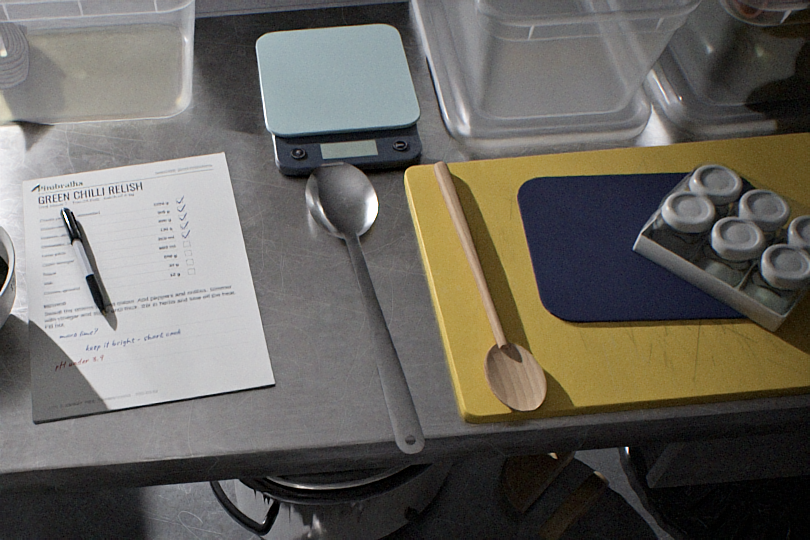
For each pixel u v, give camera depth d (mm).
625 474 1387
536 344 773
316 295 827
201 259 852
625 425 750
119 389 777
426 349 790
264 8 2551
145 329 810
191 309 820
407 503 1240
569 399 742
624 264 813
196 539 1359
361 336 800
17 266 861
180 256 855
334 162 899
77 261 857
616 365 758
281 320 814
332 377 778
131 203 895
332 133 919
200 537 1361
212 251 857
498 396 733
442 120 946
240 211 888
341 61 974
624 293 795
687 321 780
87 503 1399
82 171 927
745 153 885
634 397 741
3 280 803
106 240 870
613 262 815
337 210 879
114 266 852
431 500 1324
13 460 747
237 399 770
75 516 1388
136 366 789
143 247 863
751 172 871
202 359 790
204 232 870
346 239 846
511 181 878
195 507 1388
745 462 849
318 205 876
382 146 908
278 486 1167
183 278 841
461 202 866
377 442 745
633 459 1366
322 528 1227
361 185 882
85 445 752
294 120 926
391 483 1160
